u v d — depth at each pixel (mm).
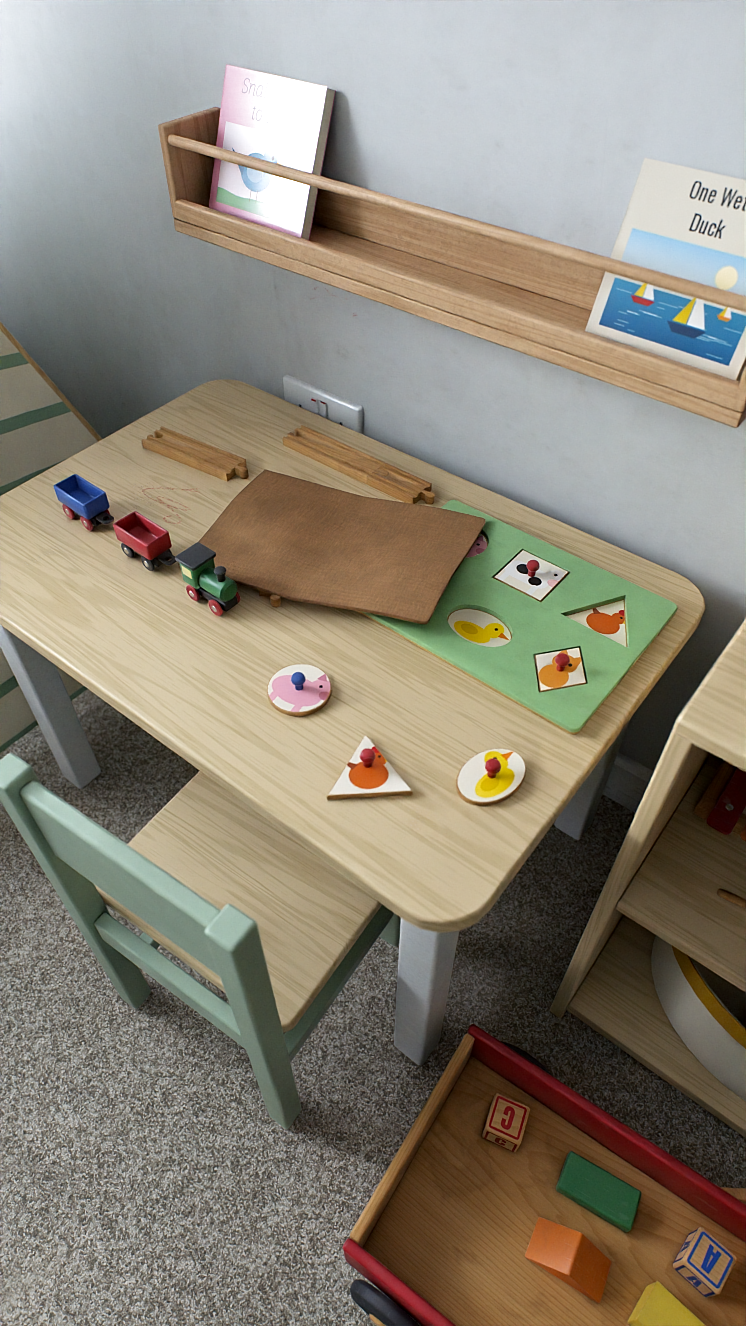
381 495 1033
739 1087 938
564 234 826
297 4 859
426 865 690
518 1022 1071
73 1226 922
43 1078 1025
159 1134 984
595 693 803
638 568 941
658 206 731
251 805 744
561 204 811
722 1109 956
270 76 912
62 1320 868
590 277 823
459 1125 927
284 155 930
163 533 922
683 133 709
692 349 748
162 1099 1009
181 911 637
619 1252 849
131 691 818
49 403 1240
